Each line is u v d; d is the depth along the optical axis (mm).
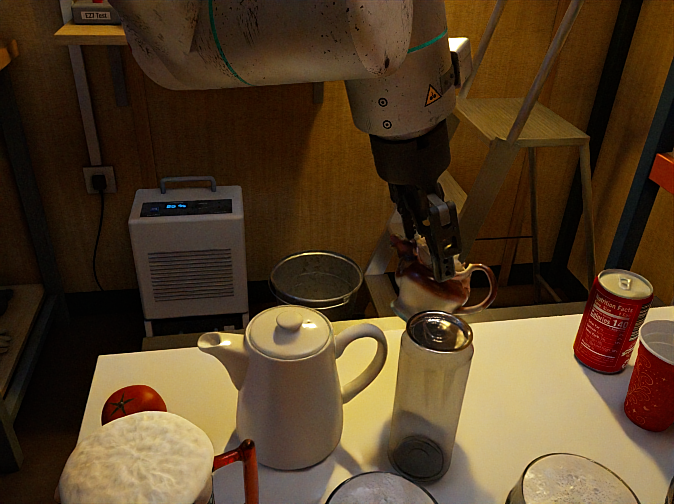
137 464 423
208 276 1649
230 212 1581
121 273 1915
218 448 615
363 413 664
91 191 1744
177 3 405
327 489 578
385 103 505
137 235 1546
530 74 1798
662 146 1040
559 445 636
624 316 685
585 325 728
